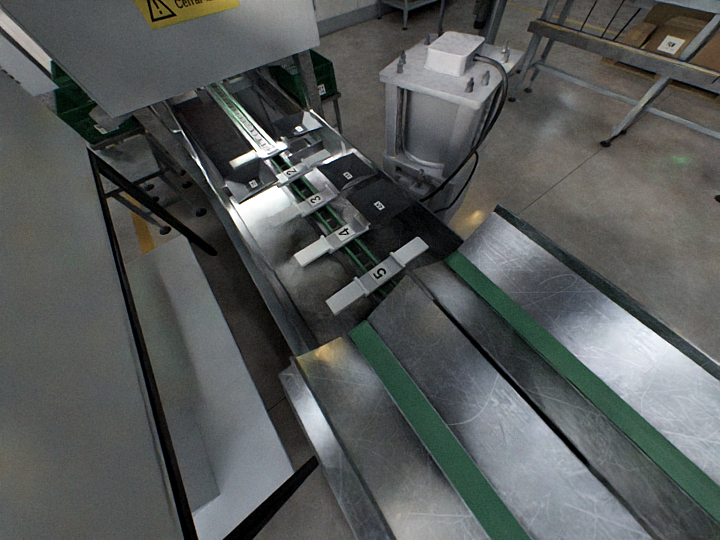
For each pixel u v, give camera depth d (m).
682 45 2.102
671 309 1.247
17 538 0.228
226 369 0.977
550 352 0.349
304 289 0.626
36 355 0.332
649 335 0.308
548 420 0.480
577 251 1.439
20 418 0.280
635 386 0.314
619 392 0.322
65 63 0.460
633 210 1.572
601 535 0.233
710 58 2.018
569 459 0.247
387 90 0.943
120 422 0.372
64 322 0.394
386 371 0.343
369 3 3.284
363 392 0.315
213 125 1.680
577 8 3.324
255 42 0.607
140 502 0.330
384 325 0.367
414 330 0.341
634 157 1.817
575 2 3.438
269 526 0.910
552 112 2.145
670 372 0.298
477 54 0.850
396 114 1.003
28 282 0.383
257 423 0.881
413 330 0.342
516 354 0.321
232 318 1.322
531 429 0.265
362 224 0.558
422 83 0.845
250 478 0.805
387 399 0.325
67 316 0.404
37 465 0.268
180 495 0.399
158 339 1.050
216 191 0.636
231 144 1.562
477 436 0.294
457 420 0.306
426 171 1.132
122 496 0.317
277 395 1.127
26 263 0.400
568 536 0.246
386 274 0.496
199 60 0.568
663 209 1.566
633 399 0.315
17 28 1.908
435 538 0.239
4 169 0.480
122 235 1.649
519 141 1.966
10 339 0.318
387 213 0.543
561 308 0.357
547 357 0.346
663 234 1.472
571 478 0.246
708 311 1.234
